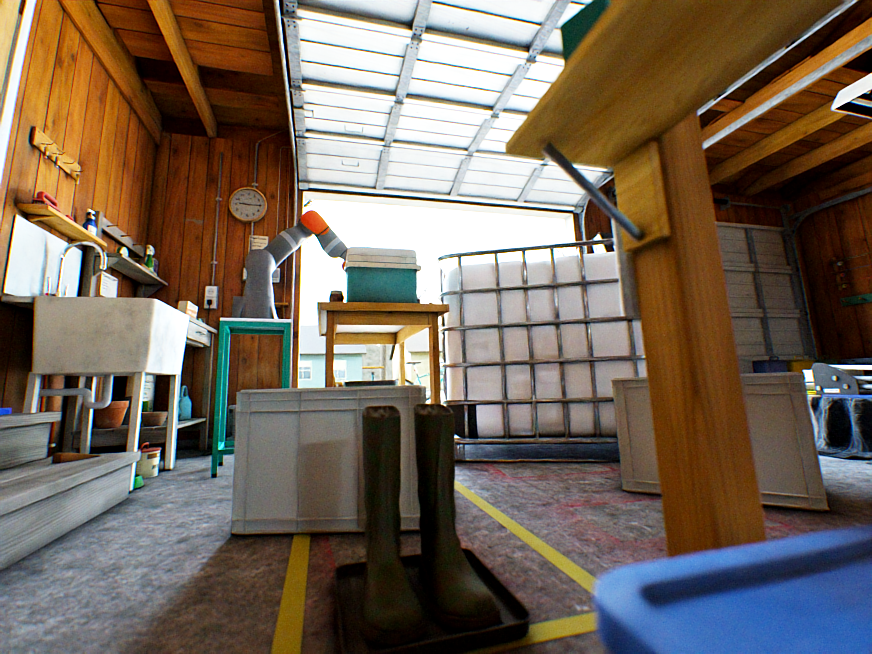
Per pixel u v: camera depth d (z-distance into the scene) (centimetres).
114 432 225.9
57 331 180.2
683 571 32.0
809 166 437.5
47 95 204.1
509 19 218.5
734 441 55.3
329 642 70.1
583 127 58.5
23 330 190.8
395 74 254.8
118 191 276.5
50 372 177.8
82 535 126.1
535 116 55.8
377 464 86.2
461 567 80.2
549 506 142.0
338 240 262.4
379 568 78.1
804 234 508.6
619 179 67.7
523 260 237.8
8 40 176.5
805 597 29.1
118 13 252.4
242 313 233.3
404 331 290.5
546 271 238.3
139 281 298.2
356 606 79.5
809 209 483.4
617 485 166.4
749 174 495.9
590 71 47.7
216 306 325.2
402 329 297.9
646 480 153.9
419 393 129.1
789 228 497.0
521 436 228.5
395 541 82.5
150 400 283.5
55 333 179.9
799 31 42.8
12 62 178.5
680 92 51.7
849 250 464.2
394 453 87.5
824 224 488.1
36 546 114.1
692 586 30.9
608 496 151.4
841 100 314.8
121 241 273.3
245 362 325.8
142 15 254.5
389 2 206.9
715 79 49.6
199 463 244.5
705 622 26.7
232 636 72.5
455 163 354.6
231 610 81.1
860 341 453.3
